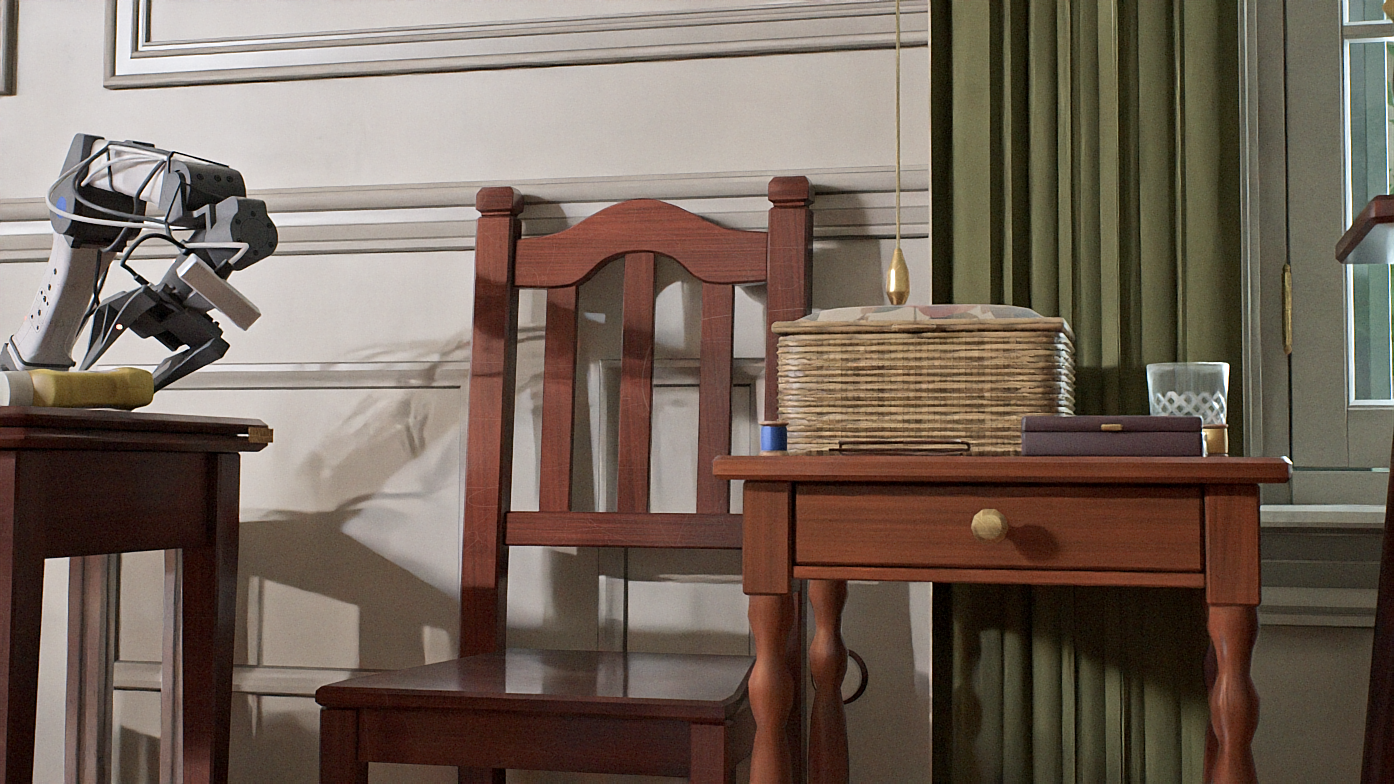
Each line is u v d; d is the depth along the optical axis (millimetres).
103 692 2063
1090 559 1540
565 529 2275
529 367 2409
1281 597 2125
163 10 2578
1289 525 2109
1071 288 1947
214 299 1808
